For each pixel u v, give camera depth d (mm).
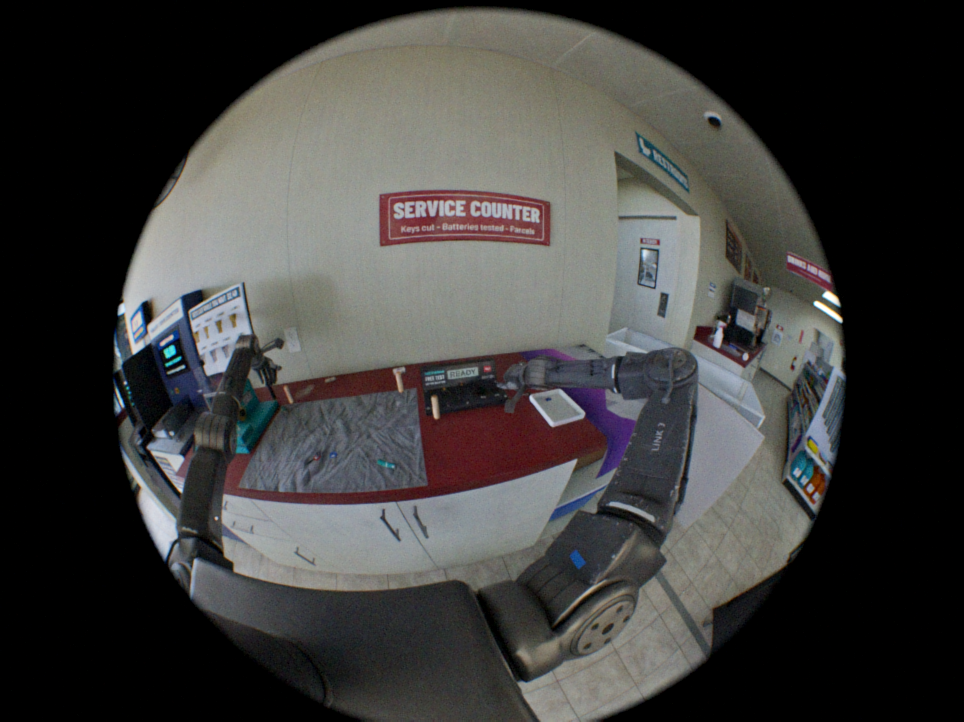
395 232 696
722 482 586
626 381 306
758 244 1047
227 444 203
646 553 103
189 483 88
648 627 346
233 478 316
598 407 672
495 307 957
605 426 583
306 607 55
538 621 80
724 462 604
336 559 576
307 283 675
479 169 651
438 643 58
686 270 1348
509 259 872
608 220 873
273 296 635
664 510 120
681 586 470
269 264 568
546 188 743
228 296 399
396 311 848
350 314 794
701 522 781
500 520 631
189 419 411
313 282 683
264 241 511
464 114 490
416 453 518
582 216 840
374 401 710
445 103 439
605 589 88
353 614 64
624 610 74
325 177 490
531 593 113
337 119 345
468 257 827
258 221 452
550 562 145
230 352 478
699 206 916
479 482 460
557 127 573
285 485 364
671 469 146
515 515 641
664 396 213
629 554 104
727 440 609
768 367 2611
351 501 394
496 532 679
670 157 671
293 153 359
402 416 646
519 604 97
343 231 634
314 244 615
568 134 599
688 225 1129
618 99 415
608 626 67
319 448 496
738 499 749
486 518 597
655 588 547
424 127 494
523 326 1035
